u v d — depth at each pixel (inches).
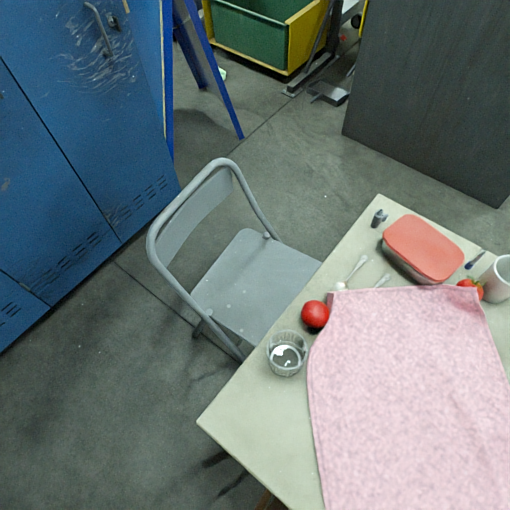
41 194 48.75
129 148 56.79
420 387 29.20
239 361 59.61
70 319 63.99
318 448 27.11
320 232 72.25
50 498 50.40
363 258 35.48
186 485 50.87
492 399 28.57
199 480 51.14
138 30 69.52
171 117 71.98
